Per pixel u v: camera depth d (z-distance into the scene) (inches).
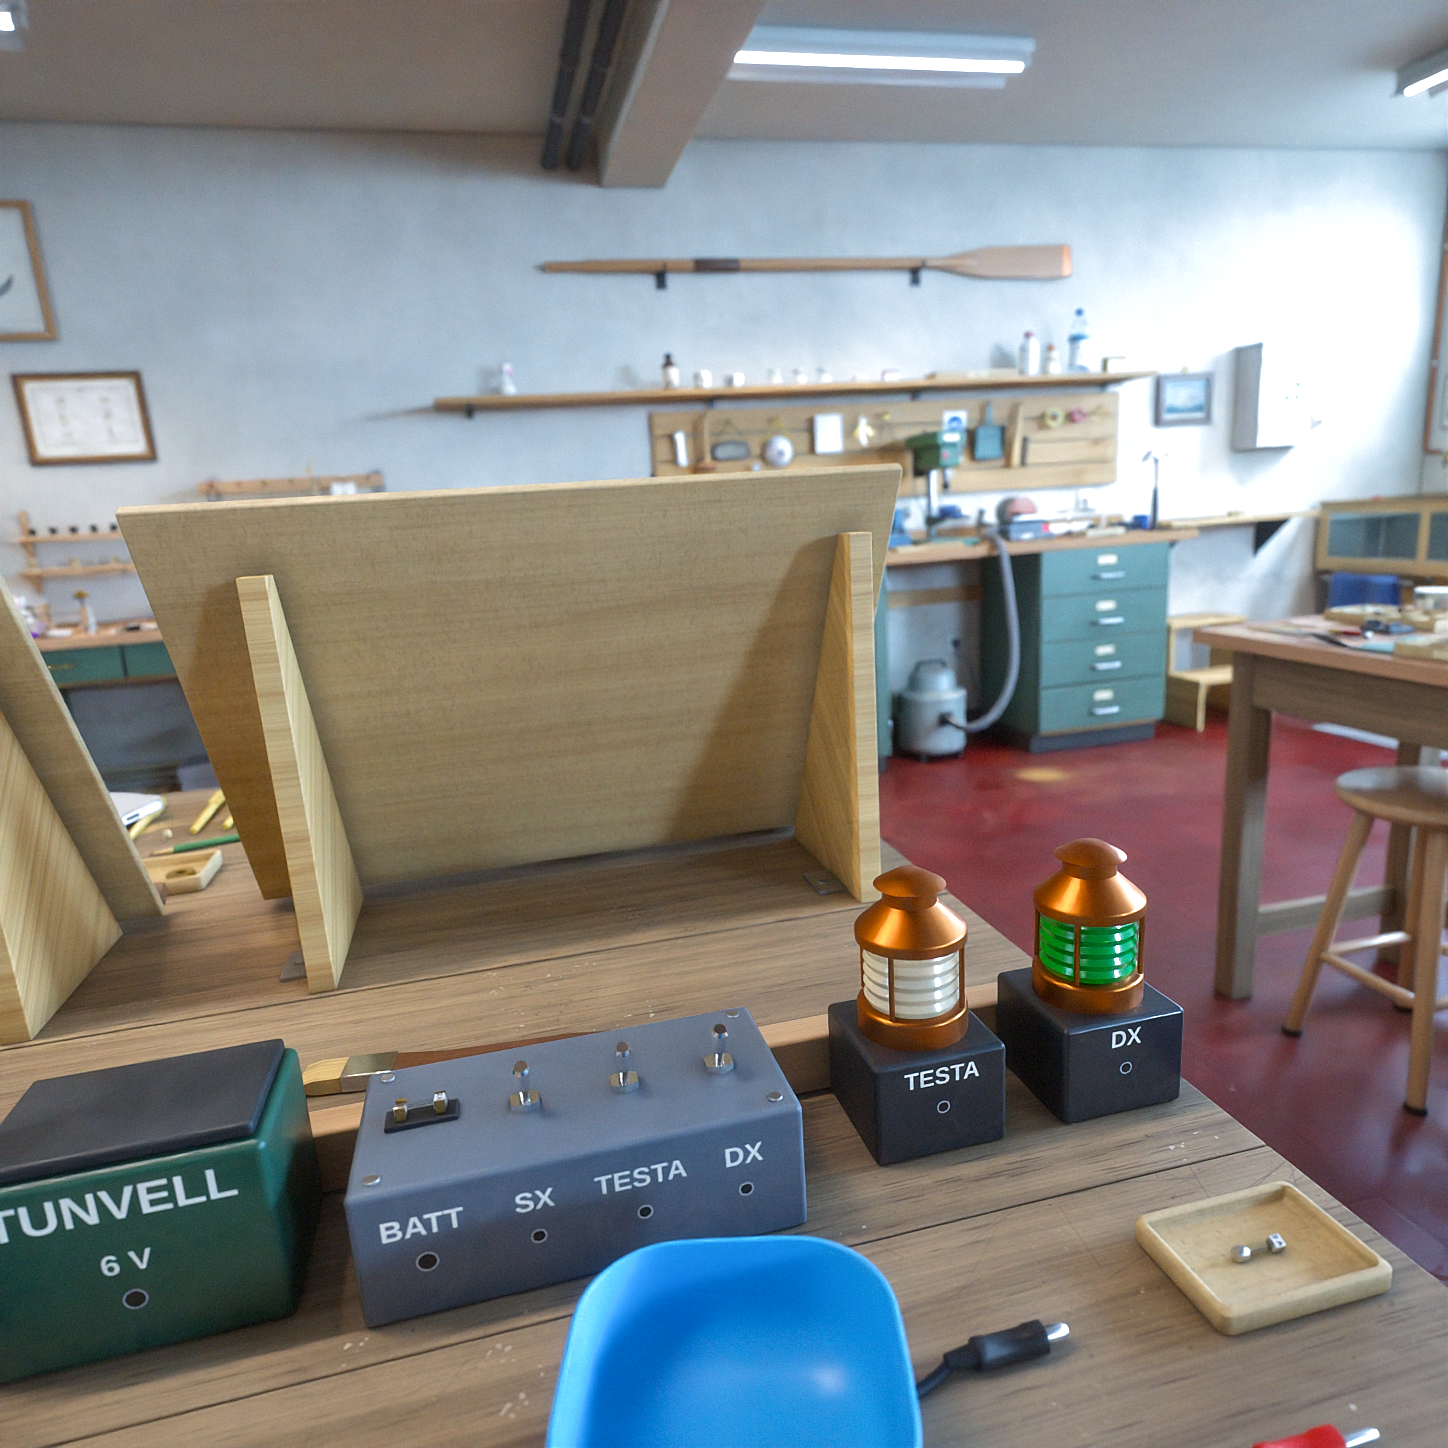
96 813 26.34
